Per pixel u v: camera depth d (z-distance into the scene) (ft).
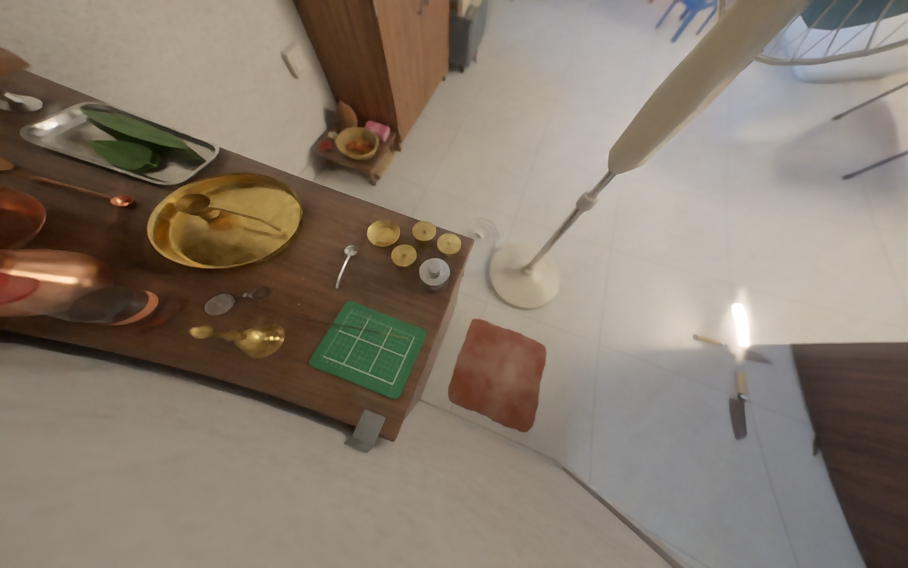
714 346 4.268
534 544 1.164
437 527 0.952
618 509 2.382
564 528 1.491
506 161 5.652
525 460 2.725
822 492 3.667
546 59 7.238
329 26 3.941
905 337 4.567
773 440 3.823
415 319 1.654
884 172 5.937
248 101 3.665
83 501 0.690
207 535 0.656
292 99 4.204
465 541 0.952
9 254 1.379
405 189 5.122
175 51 3.014
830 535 3.521
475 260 4.578
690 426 3.777
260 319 1.590
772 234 5.243
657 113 1.735
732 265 4.914
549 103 6.542
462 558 0.869
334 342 1.552
